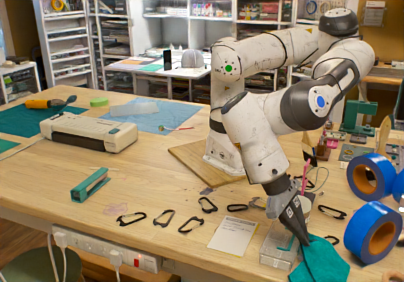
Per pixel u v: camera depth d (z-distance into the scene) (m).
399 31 3.237
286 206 0.828
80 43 3.929
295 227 0.825
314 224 1.005
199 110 1.809
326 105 0.764
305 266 0.849
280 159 0.794
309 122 0.753
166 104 1.893
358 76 0.892
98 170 1.201
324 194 1.137
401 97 2.509
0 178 1.242
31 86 3.544
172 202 1.106
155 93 4.200
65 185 1.198
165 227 1.000
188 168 1.283
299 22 2.989
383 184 1.031
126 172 1.271
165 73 3.018
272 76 3.523
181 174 1.255
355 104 1.512
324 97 0.764
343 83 0.835
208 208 1.077
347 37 1.003
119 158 1.364
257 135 0.777
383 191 1.035
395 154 1.356
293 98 0.751
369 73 2.912
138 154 1.392
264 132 0.783
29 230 2.461
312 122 0.754
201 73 3.008
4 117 1.750
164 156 1.376
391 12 3.210
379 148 1.162
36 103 1.819
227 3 3.719
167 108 1.840
